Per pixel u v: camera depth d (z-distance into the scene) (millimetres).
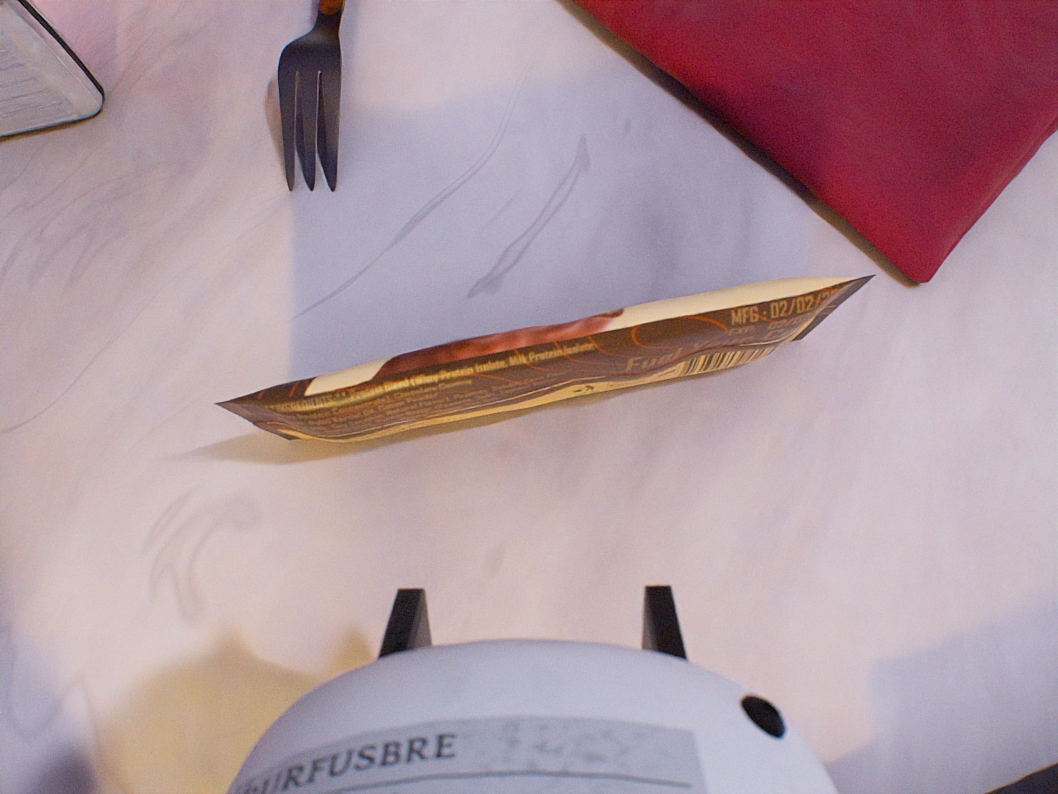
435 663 77
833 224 262
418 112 277
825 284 194
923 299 254
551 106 276
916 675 226
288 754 71
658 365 213
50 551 244
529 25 285
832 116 256
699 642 231
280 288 263
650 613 103
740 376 250
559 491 243
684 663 80
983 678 225
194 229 270
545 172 270
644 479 243
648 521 240
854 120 259
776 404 247
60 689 233
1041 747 219
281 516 244
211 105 282
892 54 267
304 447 249
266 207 270
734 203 265
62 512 247
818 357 251
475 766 62
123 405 255
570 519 241
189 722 230
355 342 257
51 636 237
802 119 254
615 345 195
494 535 241
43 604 240
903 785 218
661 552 238
